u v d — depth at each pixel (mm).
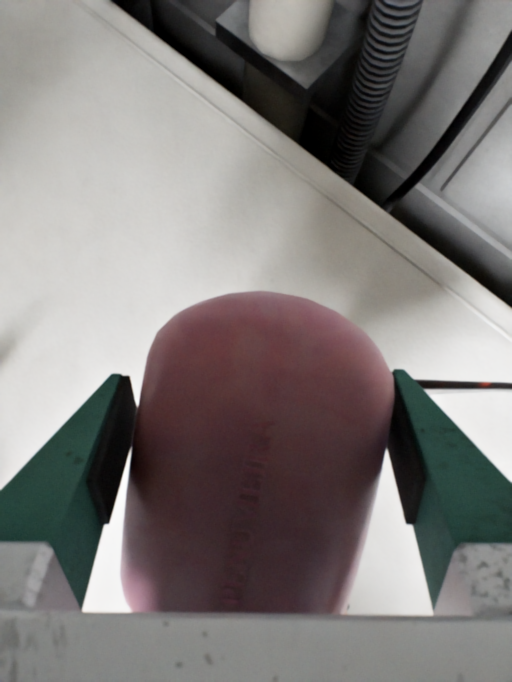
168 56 284
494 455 241
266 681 55
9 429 234
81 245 256
